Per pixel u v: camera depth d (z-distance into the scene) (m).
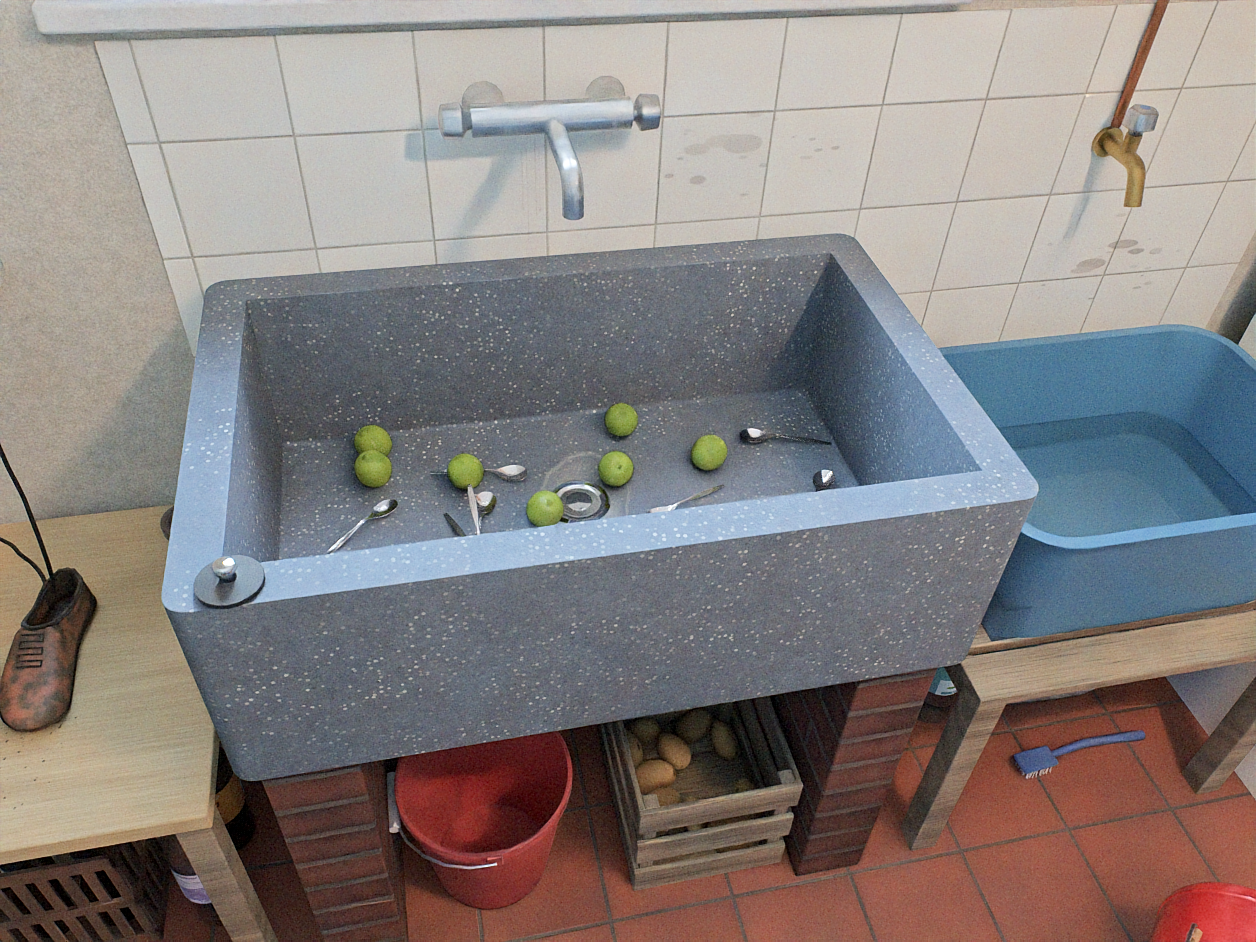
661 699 1.170
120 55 1.107
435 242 1.339
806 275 1.435
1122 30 1.349
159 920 1.540
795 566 1.056
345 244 1.313
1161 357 1.683
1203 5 1.350
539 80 1.224
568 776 1.497
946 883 1.666
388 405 1.429
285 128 1.197
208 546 0.967
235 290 1.285
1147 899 1.661
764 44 1.255
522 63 1.206
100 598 1.387
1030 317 1.663
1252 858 1.722
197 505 1.006
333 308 1.307
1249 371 1.592
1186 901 1.443
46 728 1.237
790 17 1.240
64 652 1.270
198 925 1.567
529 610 1.011
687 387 1.527
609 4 1.157
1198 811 1.782
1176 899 1.466
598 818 1.723
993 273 1.582
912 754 1.840
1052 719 1.909
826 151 1.374
